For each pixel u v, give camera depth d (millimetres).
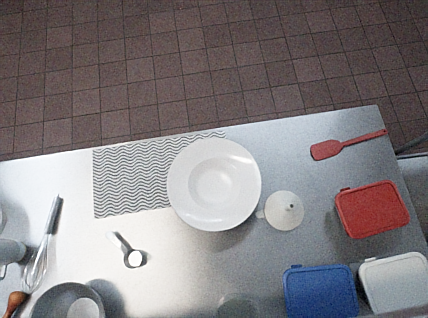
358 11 2156
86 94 1988
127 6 2213
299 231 839
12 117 1947
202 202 842
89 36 2136
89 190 888
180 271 813
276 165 900
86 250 835
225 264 816
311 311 712
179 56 2066
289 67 2021
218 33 2119
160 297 793
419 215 1216
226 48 2078
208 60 2052
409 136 1850
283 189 877
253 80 1995
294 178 887
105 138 1888
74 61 2072
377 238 829
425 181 1259
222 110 1930
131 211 865
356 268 806
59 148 1872
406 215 775
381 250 819
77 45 2114
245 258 820
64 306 781
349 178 883
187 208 814
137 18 2176
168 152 919
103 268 819
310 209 857
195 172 864
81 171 907
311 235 835
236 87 1981
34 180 901
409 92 1945
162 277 809
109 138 1888
